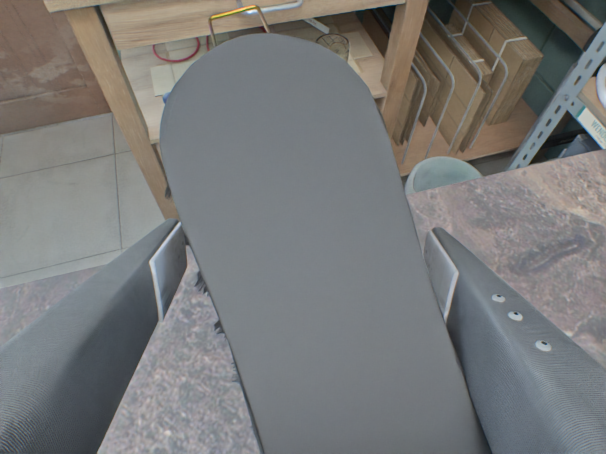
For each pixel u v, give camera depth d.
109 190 1.383
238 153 0.108
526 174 0.319
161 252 0.107
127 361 0.090
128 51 1.035
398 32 0.836
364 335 0.096
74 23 0.633
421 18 0.811
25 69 1.350
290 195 0.105
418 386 0.093
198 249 0.101
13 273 1.216
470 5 1.315
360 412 0.091
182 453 0.216
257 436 0.094
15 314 0.256
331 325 0.096
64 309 0.080
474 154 1.307
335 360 0.094
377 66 1.007
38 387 0.062
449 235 0.118
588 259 0.279
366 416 0.091
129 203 1.355
